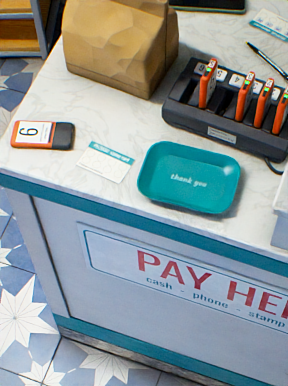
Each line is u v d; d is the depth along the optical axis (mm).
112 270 1476
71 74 1273
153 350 1879
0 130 2282
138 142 1226
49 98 1253
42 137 1210
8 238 2152
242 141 1196
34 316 2072
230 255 1228
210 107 1201
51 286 1681
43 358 2031
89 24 1145
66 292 1709
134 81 1211
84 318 1843
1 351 2034
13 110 2310
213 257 1280
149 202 1187
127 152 1219
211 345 1706
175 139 1231
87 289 1642
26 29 2351
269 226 1180
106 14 1136
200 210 1163
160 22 1121
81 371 2023
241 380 1860
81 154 1215
